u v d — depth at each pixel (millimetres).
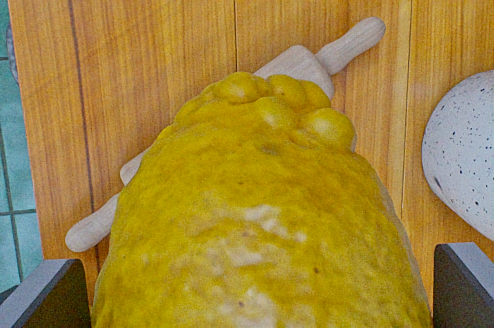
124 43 379
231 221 112
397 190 459
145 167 131
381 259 118
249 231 111
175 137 134
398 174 456
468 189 392
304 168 122
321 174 122
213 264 109
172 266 112
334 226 115
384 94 435
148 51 384
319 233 113
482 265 109
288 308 106
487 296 97
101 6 369
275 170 119
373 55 424
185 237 113
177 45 388
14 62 489
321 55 387
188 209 115
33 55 367
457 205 417
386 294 114
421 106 445
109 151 395
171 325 108
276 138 127
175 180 121
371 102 434
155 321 110
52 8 363
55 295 111
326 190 121
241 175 118
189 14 384
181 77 394
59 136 384
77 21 368
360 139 440
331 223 115
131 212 125
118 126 392
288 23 403
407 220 469
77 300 123
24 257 1316
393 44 426
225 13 390
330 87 380
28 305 103
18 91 1222
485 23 441
